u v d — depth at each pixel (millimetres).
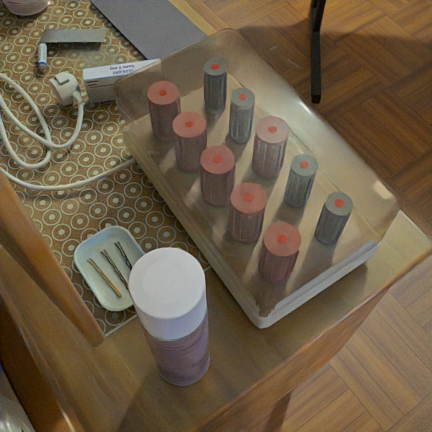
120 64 645
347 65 1704
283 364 514
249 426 1167
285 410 1183
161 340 367
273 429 1163
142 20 742
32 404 443
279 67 1701
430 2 1857
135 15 747
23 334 477
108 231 568
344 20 1810
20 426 370
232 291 520
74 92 646
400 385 1207
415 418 1171
